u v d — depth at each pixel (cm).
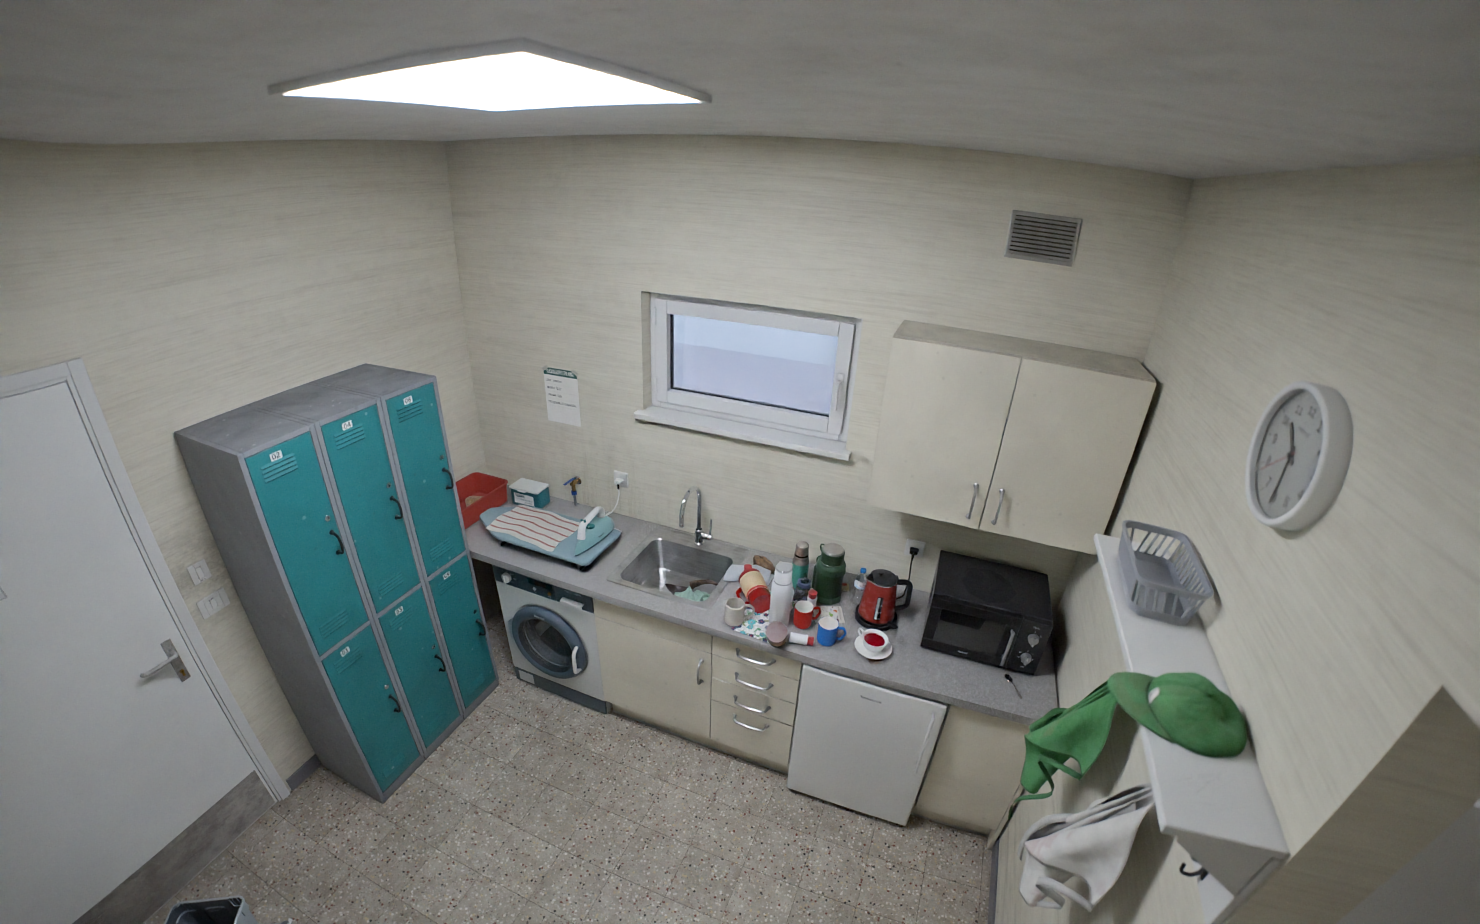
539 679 313.9
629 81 94.7
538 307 280.4
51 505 144.0
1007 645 217.0
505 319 290.4
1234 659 103.9
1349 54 39.2
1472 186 61.0
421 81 88.3
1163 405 172.8
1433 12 30.3
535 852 236.6
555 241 261.9
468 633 285.7
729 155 220.1
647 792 268.0
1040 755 150.8
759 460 273.8
